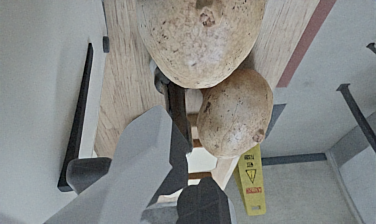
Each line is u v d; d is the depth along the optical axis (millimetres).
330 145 2936
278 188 2826
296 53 1663
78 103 141
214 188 82
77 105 141
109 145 428
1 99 83
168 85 259
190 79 177
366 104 2293
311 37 1568
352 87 2059
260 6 169
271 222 2635
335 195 2831
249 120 259
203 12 142
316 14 1436
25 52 95
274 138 2629
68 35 130
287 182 2869
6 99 84
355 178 2645
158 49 164
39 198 103
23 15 98
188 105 364
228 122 258
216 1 143
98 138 406
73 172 108
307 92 2040
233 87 263
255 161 2580
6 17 91
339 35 1594
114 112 356
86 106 159
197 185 90
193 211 83
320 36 1579
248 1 157
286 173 2924
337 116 2411
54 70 113
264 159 2981
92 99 173
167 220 1121
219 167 504
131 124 74
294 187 2844
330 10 1429
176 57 162
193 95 346
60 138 119
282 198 2771
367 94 2166
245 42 173
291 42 291
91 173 109
